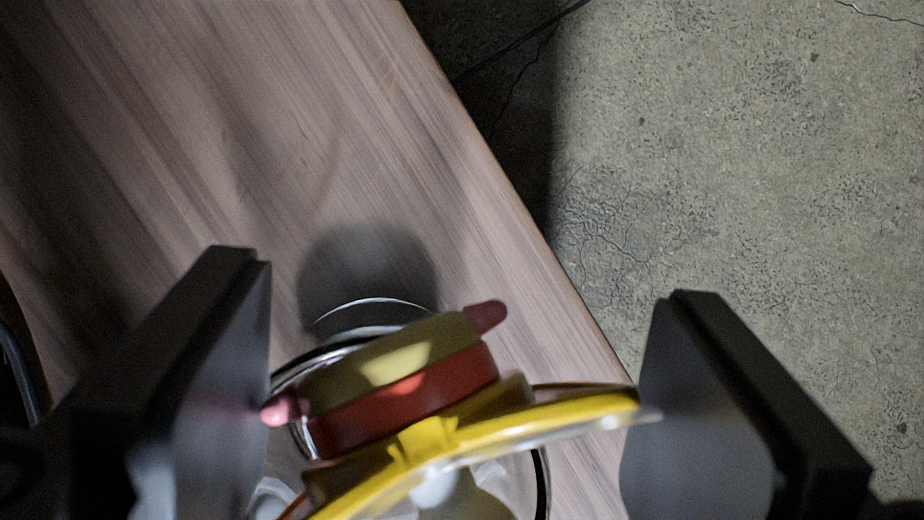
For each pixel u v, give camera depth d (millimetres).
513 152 1092
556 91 1090
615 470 222
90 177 194
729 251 1150
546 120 1093
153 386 60
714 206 1139
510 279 211
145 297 200
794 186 1151
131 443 58
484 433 79
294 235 202
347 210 203
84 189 195
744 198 1143
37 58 190
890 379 1208
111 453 58
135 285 199
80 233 196
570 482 220
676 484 84
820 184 1156
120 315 199
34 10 188
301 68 198
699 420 79
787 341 1179
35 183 193
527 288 212
